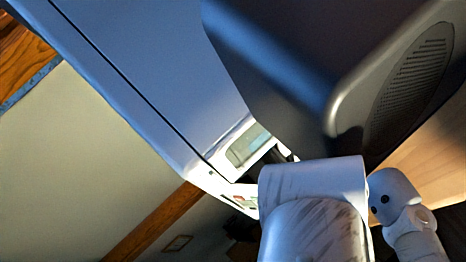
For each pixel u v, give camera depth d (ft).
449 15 0.318
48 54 1.984
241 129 0.827
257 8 0.326
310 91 0.298
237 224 9.277
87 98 2.439
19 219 2.912
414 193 0.327
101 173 3.260
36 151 2.474
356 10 0.296
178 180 4.683
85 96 2.412
